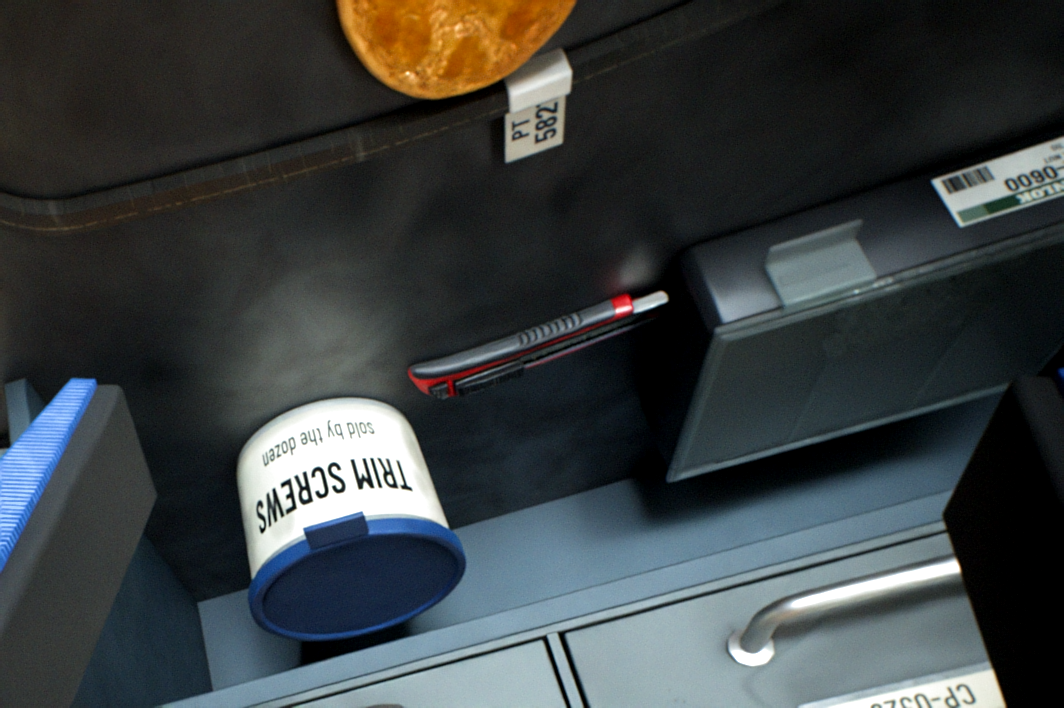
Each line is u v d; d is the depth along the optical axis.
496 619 0.398
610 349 0.577
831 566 0.378
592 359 0.582
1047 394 0.058
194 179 0.405
